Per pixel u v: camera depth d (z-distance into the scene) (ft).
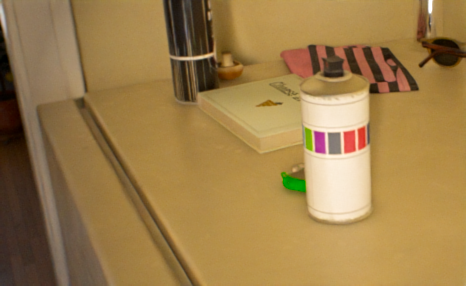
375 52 4.099
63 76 3.887
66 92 3.919
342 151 2.325
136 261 2.271
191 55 3.439
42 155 3.966
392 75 3.709
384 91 3.599
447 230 2.359
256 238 2.350
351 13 4.610
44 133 3.447
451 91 3.592
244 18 4.302
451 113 3.317
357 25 4.656
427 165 2.816
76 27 3.894
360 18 4.650
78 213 2.641
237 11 4.269
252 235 2.368
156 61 4.144
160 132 3.216
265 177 2.763
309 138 2.345
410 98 3.518
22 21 3.723
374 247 2.277
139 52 4.086
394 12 4.750
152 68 4.146
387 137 3.083
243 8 4.280
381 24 4.733
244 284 2.113
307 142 2.361
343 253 2.251
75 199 2.699
